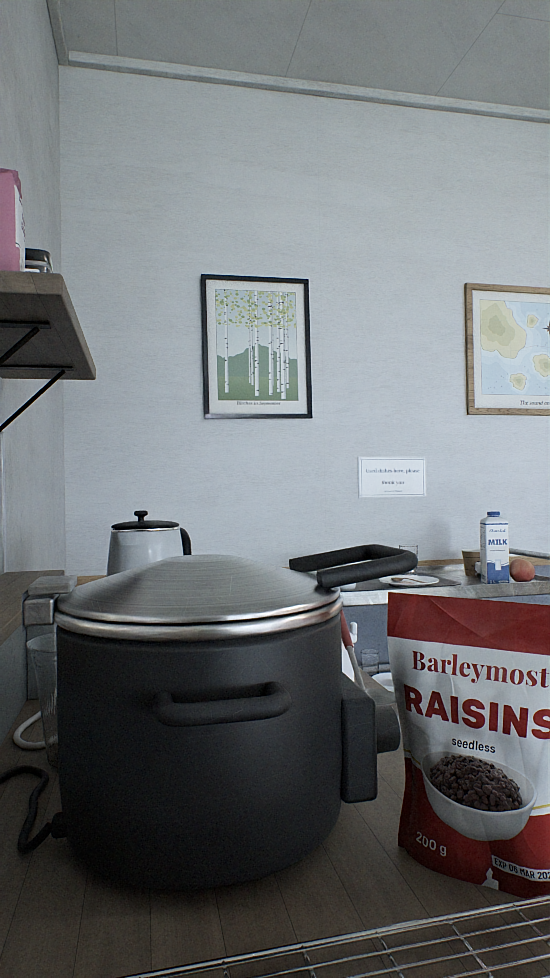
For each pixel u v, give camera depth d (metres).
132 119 2.164
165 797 0.386
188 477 2.180
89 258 2.124
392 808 0.515
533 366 2.466
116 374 2.135
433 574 2.219
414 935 0.368
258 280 2.227
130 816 0.391
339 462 2.298
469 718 0.416
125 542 1.013
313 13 1.953
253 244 2.246
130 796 0.391
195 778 0.386
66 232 2.110
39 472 1.579
